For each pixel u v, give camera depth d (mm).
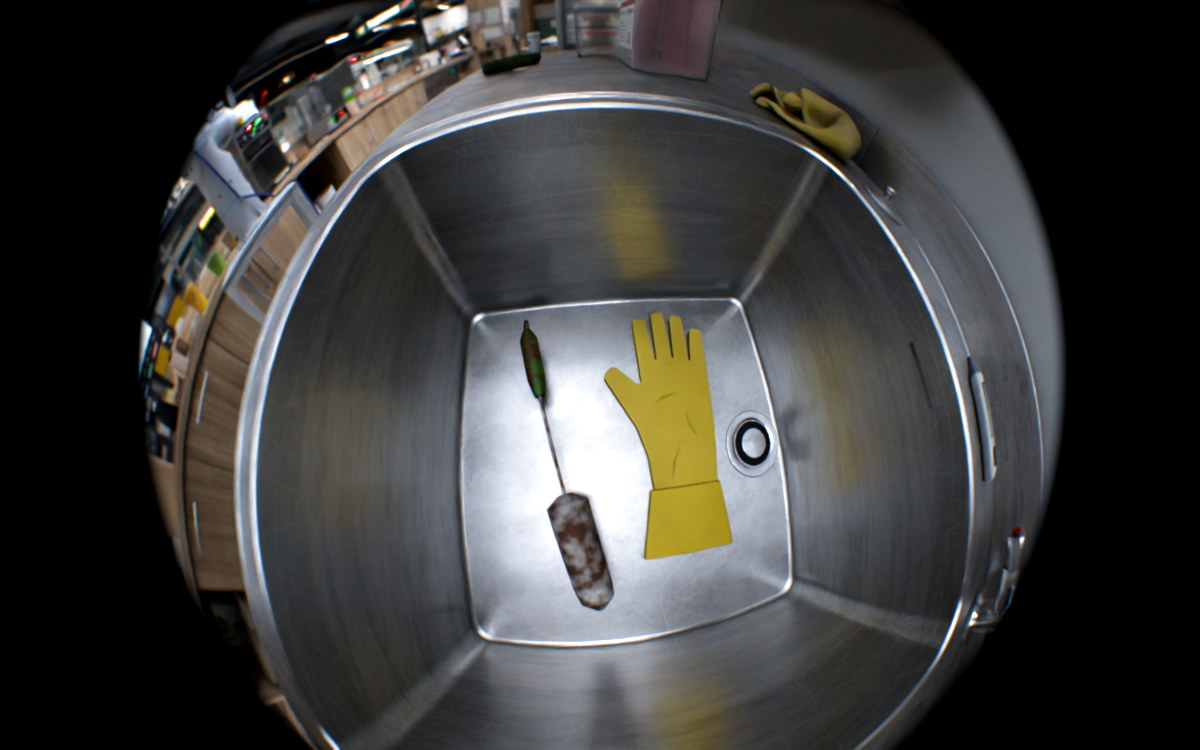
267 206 215
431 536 219
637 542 287
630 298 407
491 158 191
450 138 161
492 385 355
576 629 241
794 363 299
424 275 262
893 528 122
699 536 280
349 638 66
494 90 205
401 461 202
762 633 183
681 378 354
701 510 292
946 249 99
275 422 73
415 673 103
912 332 122
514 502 300
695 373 357
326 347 124
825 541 213
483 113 161
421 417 247
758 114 195
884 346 157
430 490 239
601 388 357
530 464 319
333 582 81
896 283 133
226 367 247
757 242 309
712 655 175
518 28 3121
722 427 340
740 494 306
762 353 370
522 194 235
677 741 70
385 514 162
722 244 316
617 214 272
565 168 216
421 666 115
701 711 98
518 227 272
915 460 114
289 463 79
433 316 284
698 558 277
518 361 368
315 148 484
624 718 106
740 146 190
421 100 1204
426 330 269
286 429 81
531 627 239
